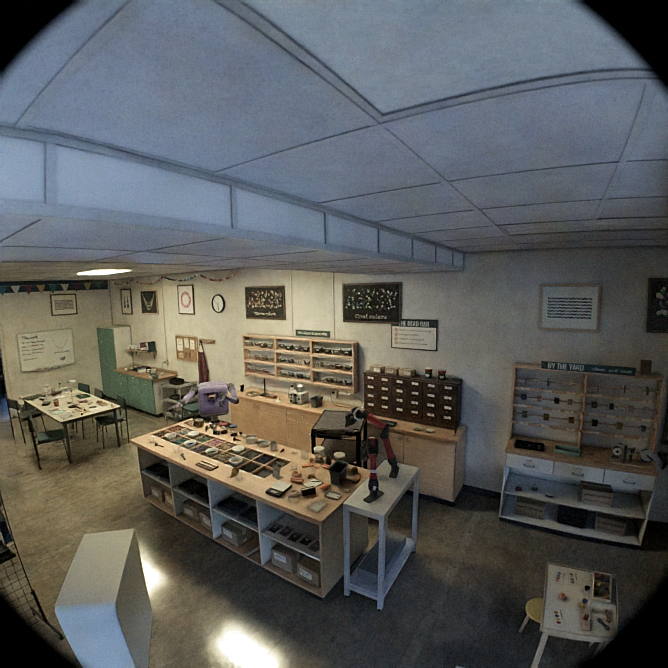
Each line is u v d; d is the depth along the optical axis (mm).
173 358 7778
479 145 1003
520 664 2158
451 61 613
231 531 3491
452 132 921
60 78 570
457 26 514
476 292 4238
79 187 879
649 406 3354
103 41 492
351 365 5287
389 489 3035
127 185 989
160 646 2402
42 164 797
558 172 1220
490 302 4164
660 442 3323
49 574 3008
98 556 2243
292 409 5370
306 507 2863
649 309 3276
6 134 709
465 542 3597
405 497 4507
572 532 3449
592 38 490
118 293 8834
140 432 6749
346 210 1892
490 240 3170
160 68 598
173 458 3739
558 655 2156
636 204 1612
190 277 6991
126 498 4478
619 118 762
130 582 2247
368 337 5098
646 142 874
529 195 1566
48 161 802
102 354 8756
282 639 2535
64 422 5225
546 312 3834
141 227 1046
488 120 841
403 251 2717
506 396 4178
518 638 2396
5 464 5172
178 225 1132
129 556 2333
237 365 6667
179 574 3202
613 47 498
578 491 3684
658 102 639
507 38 533
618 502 3385
